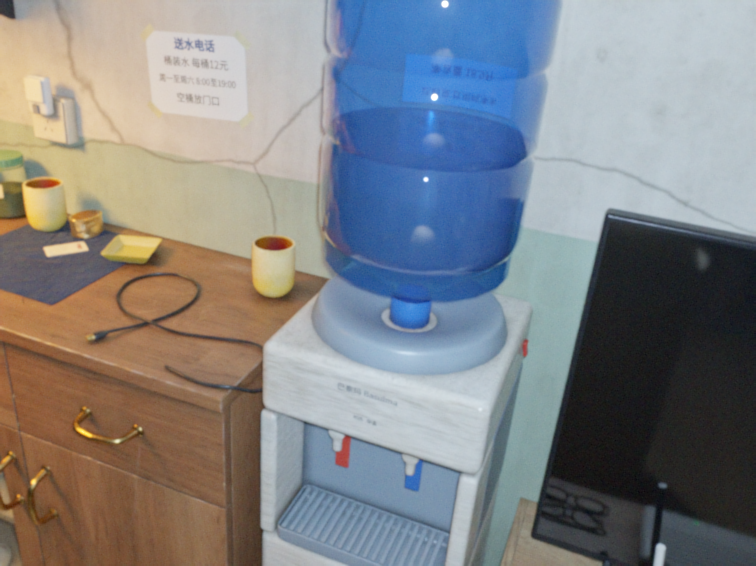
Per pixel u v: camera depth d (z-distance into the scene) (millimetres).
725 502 988
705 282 881
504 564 1167
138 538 1146
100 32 1255
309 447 1095
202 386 955
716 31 906
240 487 1065
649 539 1058
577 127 1017
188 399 956
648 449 1000
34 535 1261
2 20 1325
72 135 1349
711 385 929
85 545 1212
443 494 1032
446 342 893
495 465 1069
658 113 970
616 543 1082
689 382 939
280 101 1176
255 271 1168
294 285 1240
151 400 1003
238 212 1297
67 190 1433
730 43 905
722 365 914
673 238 874
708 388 933
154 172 1333
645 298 917
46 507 1211
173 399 985
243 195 1278
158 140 1300
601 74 977
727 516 995
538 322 1160
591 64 977
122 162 1352
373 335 895
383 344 879
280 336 932
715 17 900
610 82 977
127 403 1025
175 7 1180
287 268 1164
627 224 888
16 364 1086
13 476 1212
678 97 953
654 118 974
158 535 1122
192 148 1279
